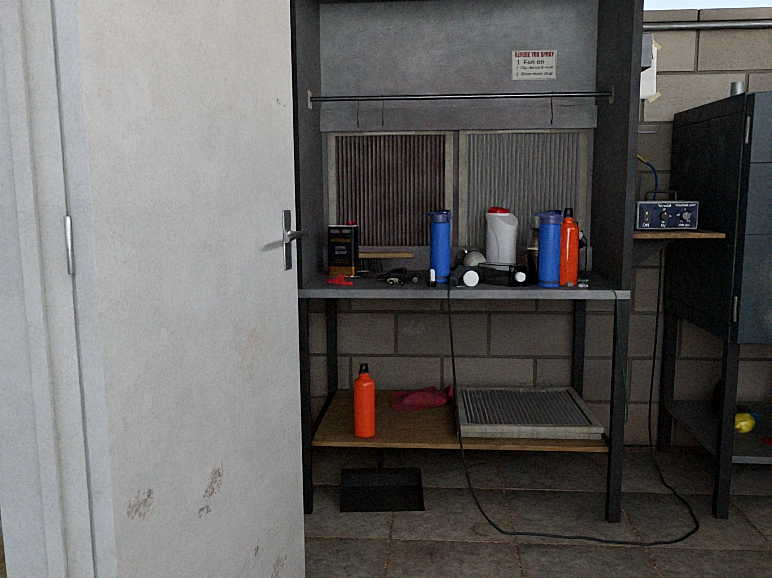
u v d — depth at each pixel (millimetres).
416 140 2761
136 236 1171
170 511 1297
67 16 1026
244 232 1538
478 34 2701
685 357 2993
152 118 1202
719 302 2352
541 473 2777
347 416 2693
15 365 1121
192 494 1369
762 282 2186
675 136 2793
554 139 2717
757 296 2193
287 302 1773
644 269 2946
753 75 2797
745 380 2984
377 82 2757
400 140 2773
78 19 1022
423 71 2737
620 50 2333
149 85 1191
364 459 2934
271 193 1661
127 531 1176
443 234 2424
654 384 3017
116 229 1121
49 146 1062
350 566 2109
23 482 1151
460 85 2735
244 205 1534
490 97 2468
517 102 2728
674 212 2335
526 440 2424
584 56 2684
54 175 1068
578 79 2698
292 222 1785
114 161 1110
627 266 2229
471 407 2683
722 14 2771
